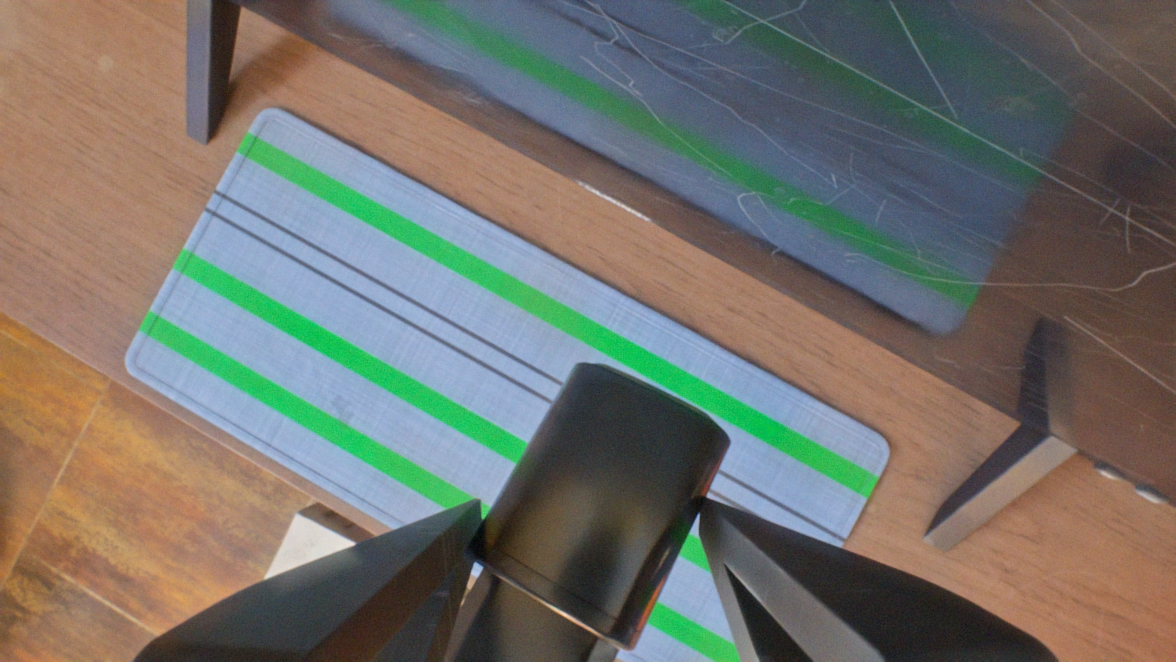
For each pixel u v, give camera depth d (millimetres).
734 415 374
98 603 981
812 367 376
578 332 379
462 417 380
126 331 394
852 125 147
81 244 397
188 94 380
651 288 382
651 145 226
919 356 302
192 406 388
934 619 74
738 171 207
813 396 376
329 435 383
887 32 112
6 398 998
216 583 974
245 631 72
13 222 400
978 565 369
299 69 395
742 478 373
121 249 396
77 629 981
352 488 382
